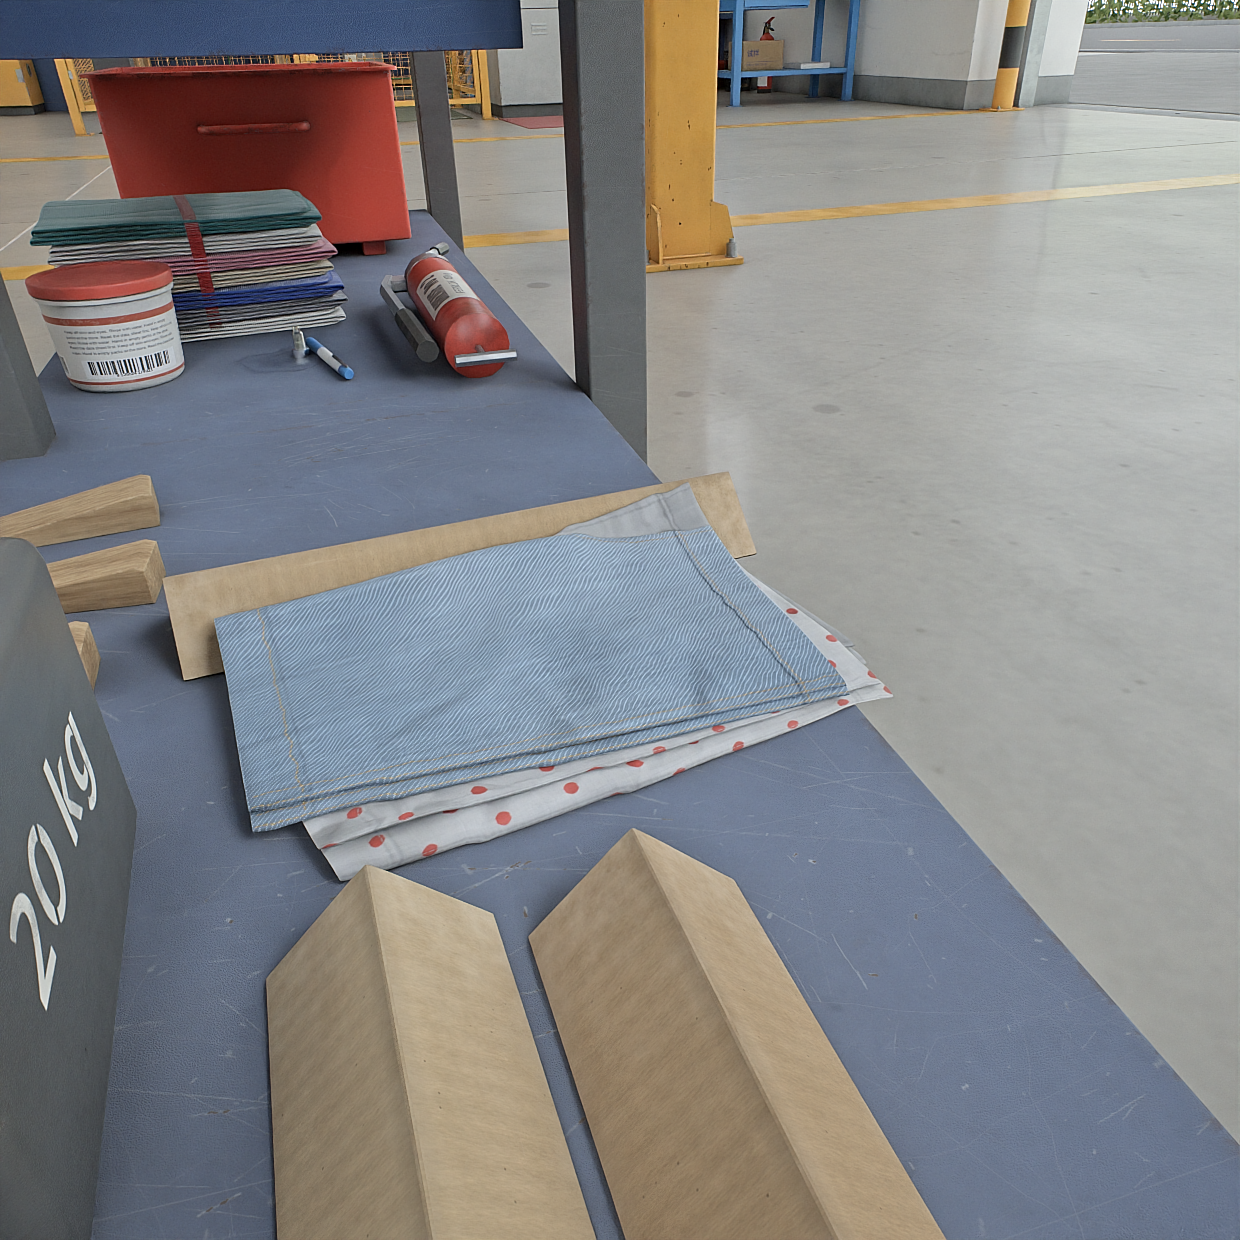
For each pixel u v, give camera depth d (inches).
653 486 21.26
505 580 18.81
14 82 281.54
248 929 12.80
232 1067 11.10
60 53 25.28
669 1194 9.24
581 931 11.81
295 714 15.98
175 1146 10.34
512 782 14.60
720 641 17.54
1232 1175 9.84
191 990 12.01
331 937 11.40
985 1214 9.56
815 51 278.89
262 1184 9.97
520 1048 10.87
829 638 18.00
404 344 37.12
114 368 32.12
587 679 16.61
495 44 27.87
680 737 15.57
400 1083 9.27
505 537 20.04
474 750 14.99
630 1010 10.67
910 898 12.98
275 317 38.95
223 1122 10.54
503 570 18.89
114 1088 10.93
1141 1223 9.47
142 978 12.19
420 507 24.18
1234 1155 10.01
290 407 31.02
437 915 11.84
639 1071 10.18
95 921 11.24
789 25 299.81
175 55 25.95
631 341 30.99
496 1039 10.70
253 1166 10.13
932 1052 11.04
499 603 18.51
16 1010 8.52
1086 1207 9.60
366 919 11.07
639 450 32.93
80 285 30.72
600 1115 10.26
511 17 27.66
